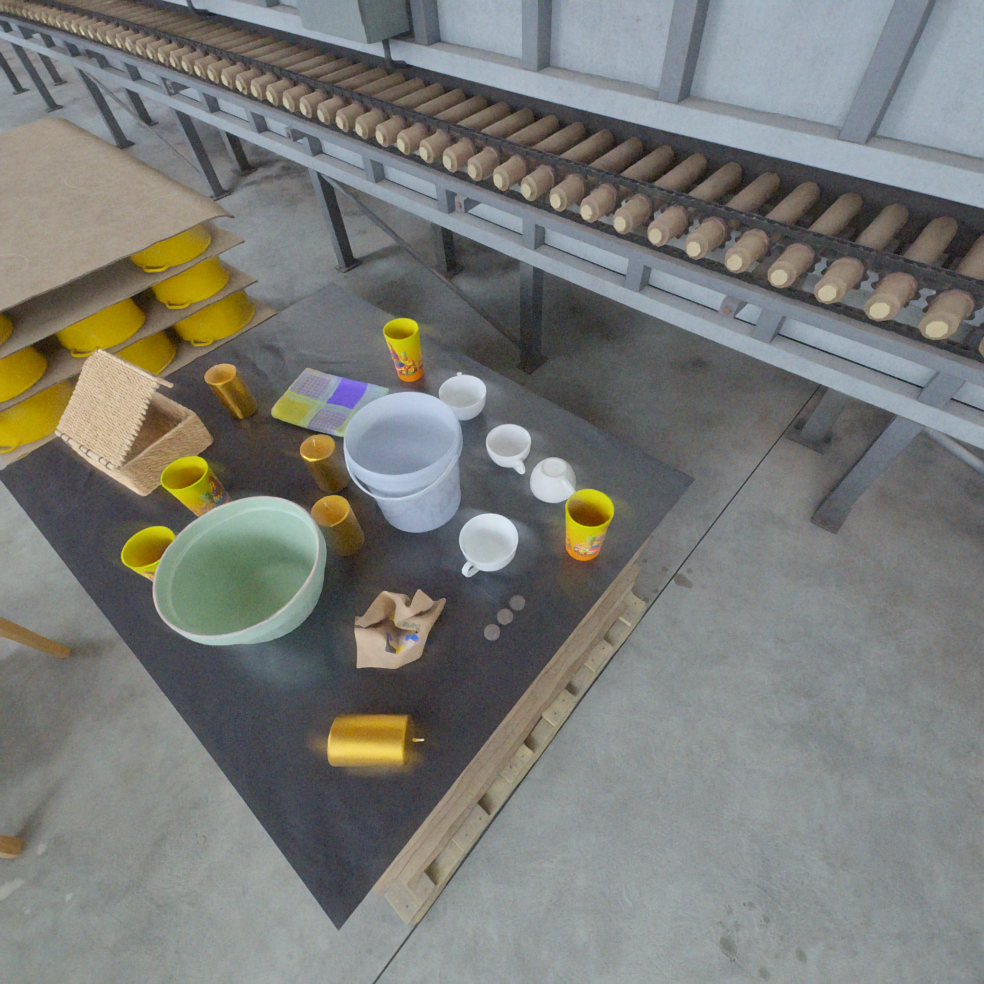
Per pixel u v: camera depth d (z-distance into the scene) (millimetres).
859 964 1180
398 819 720
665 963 1197
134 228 1436
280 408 1181
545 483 990
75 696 1620
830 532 1823
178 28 2368
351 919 1270
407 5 1700
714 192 1299
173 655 875
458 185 1628
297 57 2056
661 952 1208
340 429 1144
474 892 1286
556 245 1947
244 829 1389
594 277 1842
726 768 1415
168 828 1401
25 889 1338
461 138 1544
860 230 1304
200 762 1490
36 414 1467
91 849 1383
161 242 1489
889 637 1601
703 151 1424
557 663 1187
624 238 1380
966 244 1191
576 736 1476
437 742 774
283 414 1175
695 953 1204
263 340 1368
